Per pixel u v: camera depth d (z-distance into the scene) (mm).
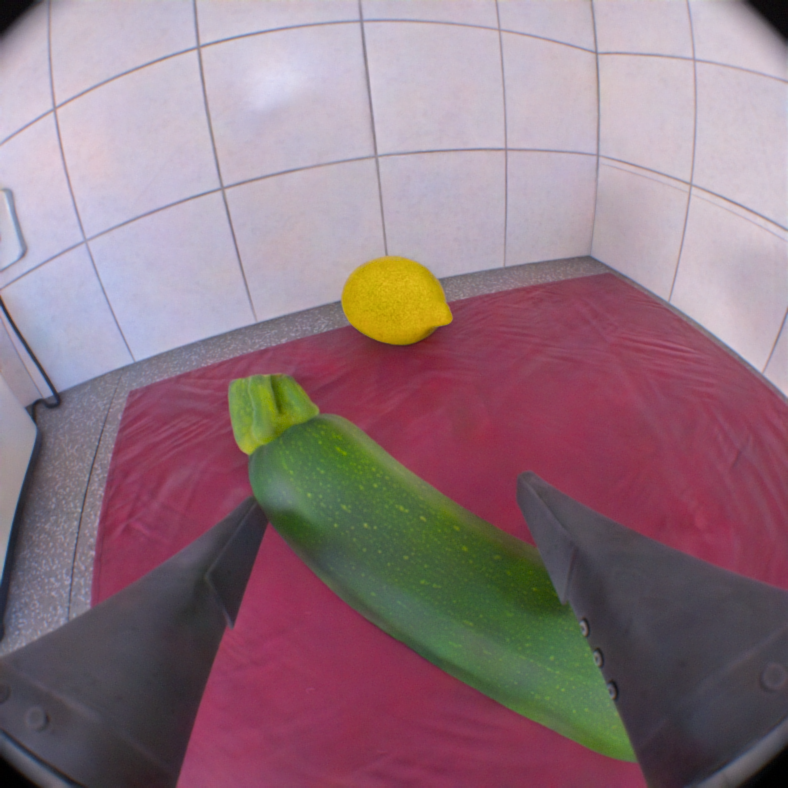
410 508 85
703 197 274
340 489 83
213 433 277
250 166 303
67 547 197
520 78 311
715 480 197
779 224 196
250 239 347
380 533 81
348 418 278
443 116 325
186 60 213
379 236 390
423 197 376
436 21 253
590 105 345
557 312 369
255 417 89
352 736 123
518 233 437
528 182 397
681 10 151
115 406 318
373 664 151
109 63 180
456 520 87
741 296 272
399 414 277
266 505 87
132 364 373
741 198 228
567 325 350
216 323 386
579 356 311
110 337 345
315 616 171
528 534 196
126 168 255
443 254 425
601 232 449
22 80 137
